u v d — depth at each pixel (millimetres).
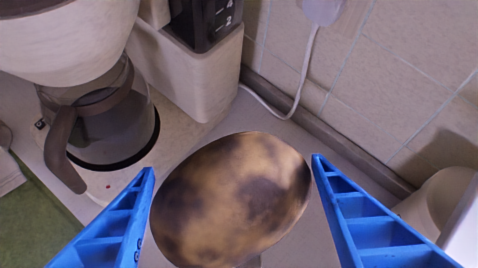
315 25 393
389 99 423
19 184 485
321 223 495
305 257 473
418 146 442
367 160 509
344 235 130
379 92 425
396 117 434
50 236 460
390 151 483
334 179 162
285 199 163
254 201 158
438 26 325
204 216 158
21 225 463
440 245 260
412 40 352
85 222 473
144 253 461
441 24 322
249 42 526
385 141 476
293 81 519
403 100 410
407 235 132
